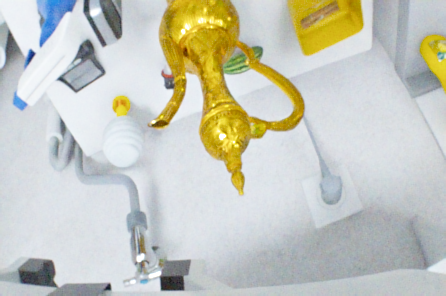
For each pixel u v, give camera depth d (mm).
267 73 524
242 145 443
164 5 616
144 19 624
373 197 678
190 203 749
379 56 832
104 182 749
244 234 696
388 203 665
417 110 744
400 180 681
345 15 700
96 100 707
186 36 511
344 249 644
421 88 748
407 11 659
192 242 709
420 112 739
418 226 598
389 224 646
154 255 678
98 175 758
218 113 438
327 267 635
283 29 704
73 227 775
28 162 895
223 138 433
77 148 824
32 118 970
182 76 489
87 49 605
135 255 630
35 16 560
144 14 618
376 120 754
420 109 736
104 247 738
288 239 675
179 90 475
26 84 375
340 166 710
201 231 716
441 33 706
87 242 751
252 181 746
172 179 784
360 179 700
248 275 657
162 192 774
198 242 706
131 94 720
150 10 616
